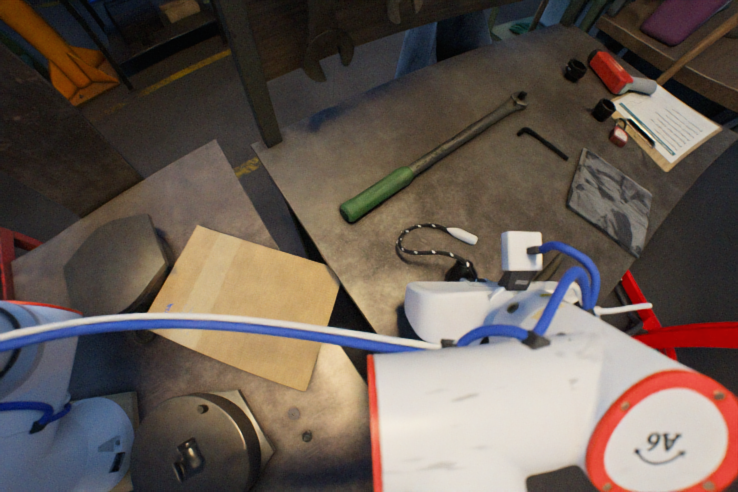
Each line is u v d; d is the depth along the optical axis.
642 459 0.118
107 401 0.405
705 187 1.629
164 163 1.569
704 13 0.680
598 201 0.510
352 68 1.895
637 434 0.116
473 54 0.683
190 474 0.344
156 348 0.470
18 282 0.502
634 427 0.115
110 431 0.364
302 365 0.467
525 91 0.636
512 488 0.117
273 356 0.471
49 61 1.605
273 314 0.498
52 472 0.285
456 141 0.532
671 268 1.383
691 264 1.395
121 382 0.442
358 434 0.431
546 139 0.578
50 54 1.576
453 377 0.142
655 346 1.002
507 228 0.492
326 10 0.342
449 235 0.484
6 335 0.148
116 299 0.432
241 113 1.718
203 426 0.367
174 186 0.598
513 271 0.266
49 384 0.288
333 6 0.343
